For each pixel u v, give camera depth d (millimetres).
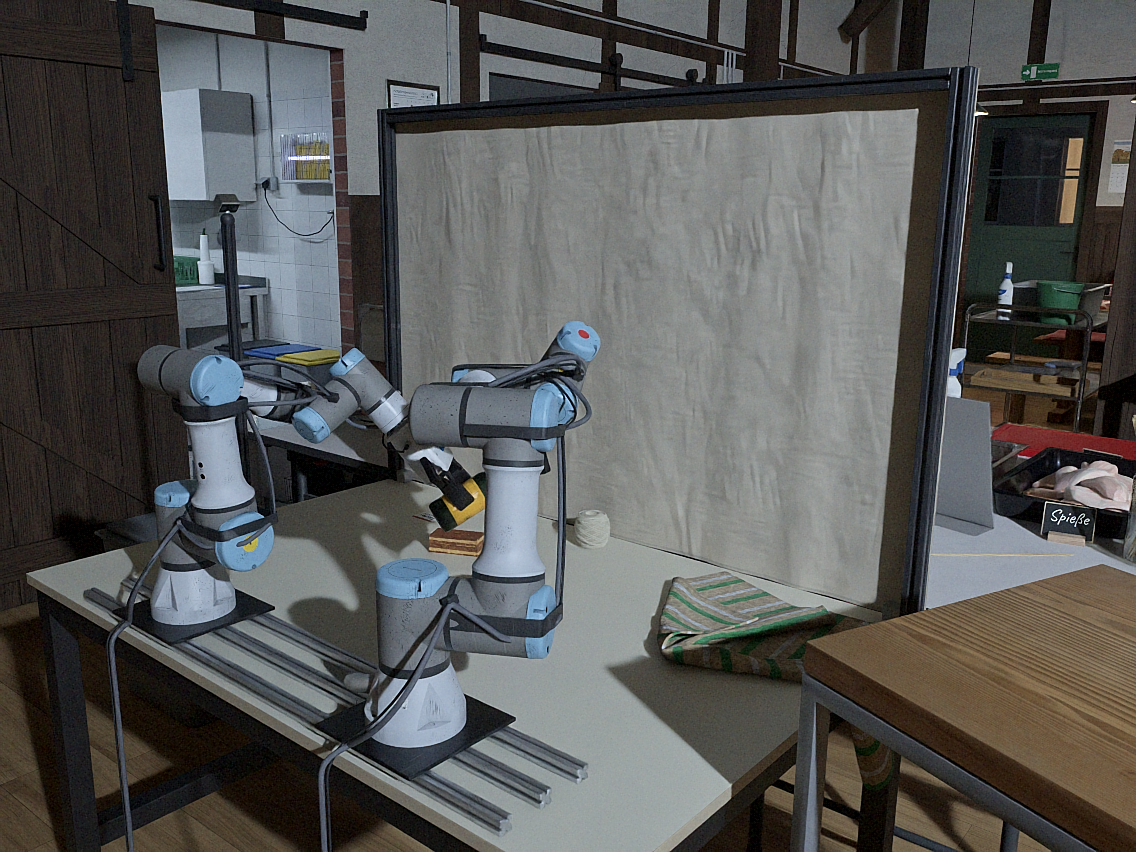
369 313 3082
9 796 2393
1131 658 996
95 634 1670
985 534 2119
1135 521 2077
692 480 1894
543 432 1145
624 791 1160
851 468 1677
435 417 1168
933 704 899
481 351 2203
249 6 3809
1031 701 907
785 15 7164
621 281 1919
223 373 1383
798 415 1721
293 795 2412
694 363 1846
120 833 1965
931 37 8836
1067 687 934
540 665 1471
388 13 4381
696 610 1657
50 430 3443
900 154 1534
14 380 3340
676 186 1803
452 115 2090
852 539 1697
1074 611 1110
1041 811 794
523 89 9158
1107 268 8280
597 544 1956
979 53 8612
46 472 3471
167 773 2496
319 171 5378
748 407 1783
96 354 3547
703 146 1756
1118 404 4359
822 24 7636
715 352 1813
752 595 1734
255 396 1563
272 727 1322
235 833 2265
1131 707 898
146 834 2257
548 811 1120
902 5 8778
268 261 5825
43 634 1822
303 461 3026
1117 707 898
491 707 1295
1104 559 1978
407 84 4506
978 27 8581
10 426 3337
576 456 2075
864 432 1650
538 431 1145
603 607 1684
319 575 1809
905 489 1618
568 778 1179
